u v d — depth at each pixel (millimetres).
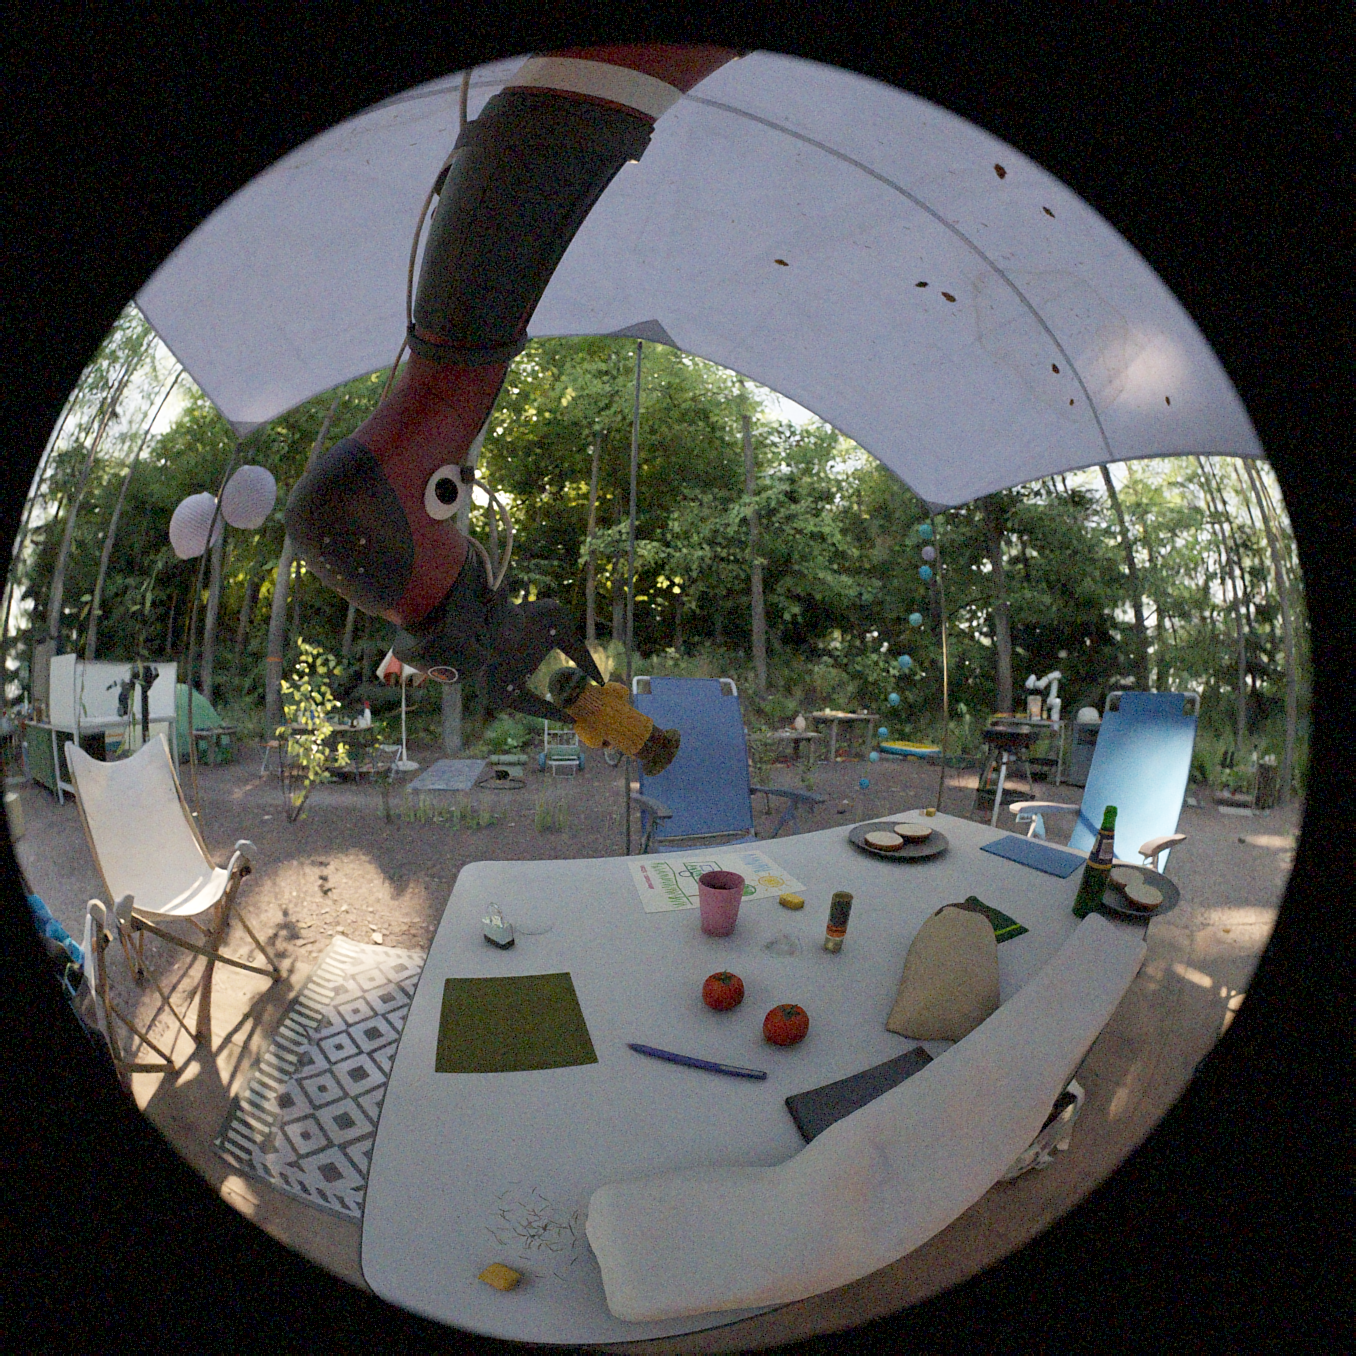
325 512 158
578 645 407
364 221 255
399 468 187
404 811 2905
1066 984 154
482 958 426
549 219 96
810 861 772
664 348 7130
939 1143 89
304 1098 362
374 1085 530
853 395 1218
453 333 161
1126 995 397
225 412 614
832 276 672
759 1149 168
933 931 370
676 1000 377
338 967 956
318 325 541
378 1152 109
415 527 206
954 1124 98
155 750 671
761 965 438
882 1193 74
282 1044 489
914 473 1564
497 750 6553
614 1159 163
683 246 700
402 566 207
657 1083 252
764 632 8272
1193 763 1763
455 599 250
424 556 219
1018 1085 99
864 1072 225
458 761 5319
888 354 916
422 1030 273
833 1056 263
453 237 91
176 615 5915
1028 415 828
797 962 436
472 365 189
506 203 77
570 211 96
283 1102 305
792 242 593
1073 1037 102
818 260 629
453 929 480
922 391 1020
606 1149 173
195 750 2881
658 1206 86
